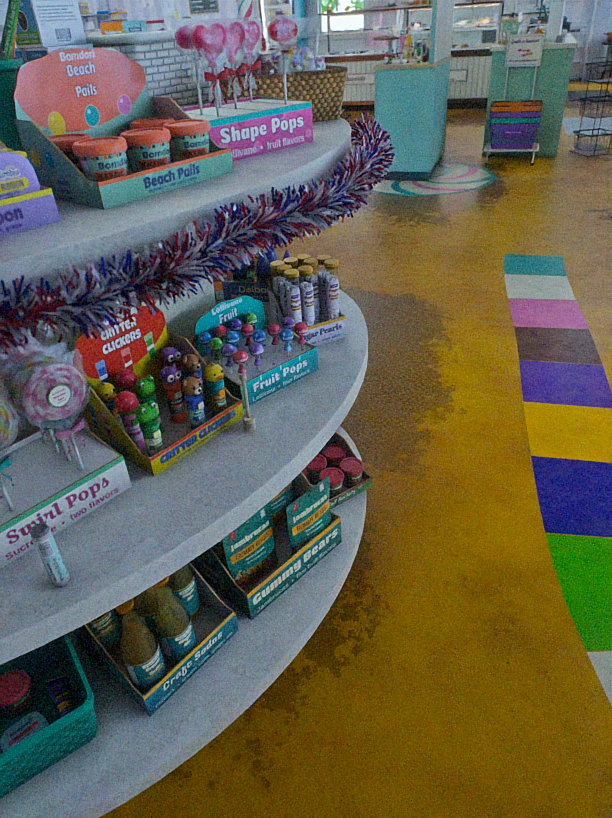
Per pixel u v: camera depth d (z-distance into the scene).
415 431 2.055
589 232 3.691
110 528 0.824
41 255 0.564
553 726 1.193
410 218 4.158
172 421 1.025
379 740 1.190
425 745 1.177
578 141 5.586
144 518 0.837
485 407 2.152
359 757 1.165
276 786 1.130
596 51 10.364
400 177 5.085
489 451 1.939
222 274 0.657
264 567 1.255
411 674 1.304
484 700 1.246
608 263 3.244
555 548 1.579
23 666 1.090
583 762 1.134
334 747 1.184
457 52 8.033
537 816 1.063
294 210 0.731
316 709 1.251
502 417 2.094
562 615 1.407
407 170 5.016
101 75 0.779
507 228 3.849
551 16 5.219
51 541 0.704
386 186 4.956
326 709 1.249
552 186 4.653
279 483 0.916
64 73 0.741
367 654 1.351
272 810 1.096
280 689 1.293
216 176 0.797
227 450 0.958
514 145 5.291
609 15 10.044
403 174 5.063
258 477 0.897
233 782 1.140
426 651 1.349
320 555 1.300
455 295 3.003
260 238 0.701
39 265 0.567
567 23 6.307
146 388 0.945
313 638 1.394
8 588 0.744
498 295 2.973
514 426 2.046
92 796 0.931
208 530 0.818
